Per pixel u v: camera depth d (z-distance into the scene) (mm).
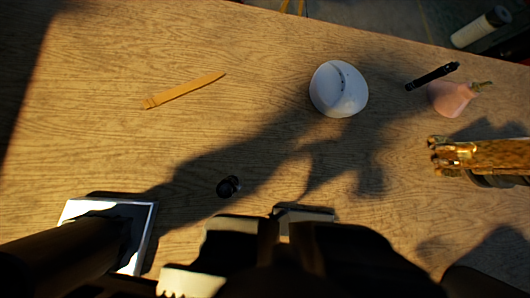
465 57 308
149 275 128
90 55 159
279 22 225
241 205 156
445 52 297
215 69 185
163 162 150
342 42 243
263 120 183
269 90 194
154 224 137
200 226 144
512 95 311
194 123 165
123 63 164
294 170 176
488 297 150
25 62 145
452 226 204
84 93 150
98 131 145
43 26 156
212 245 53
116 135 147
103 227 106
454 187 221
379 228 181
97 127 145
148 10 185
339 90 180
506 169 165
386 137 216
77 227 96
